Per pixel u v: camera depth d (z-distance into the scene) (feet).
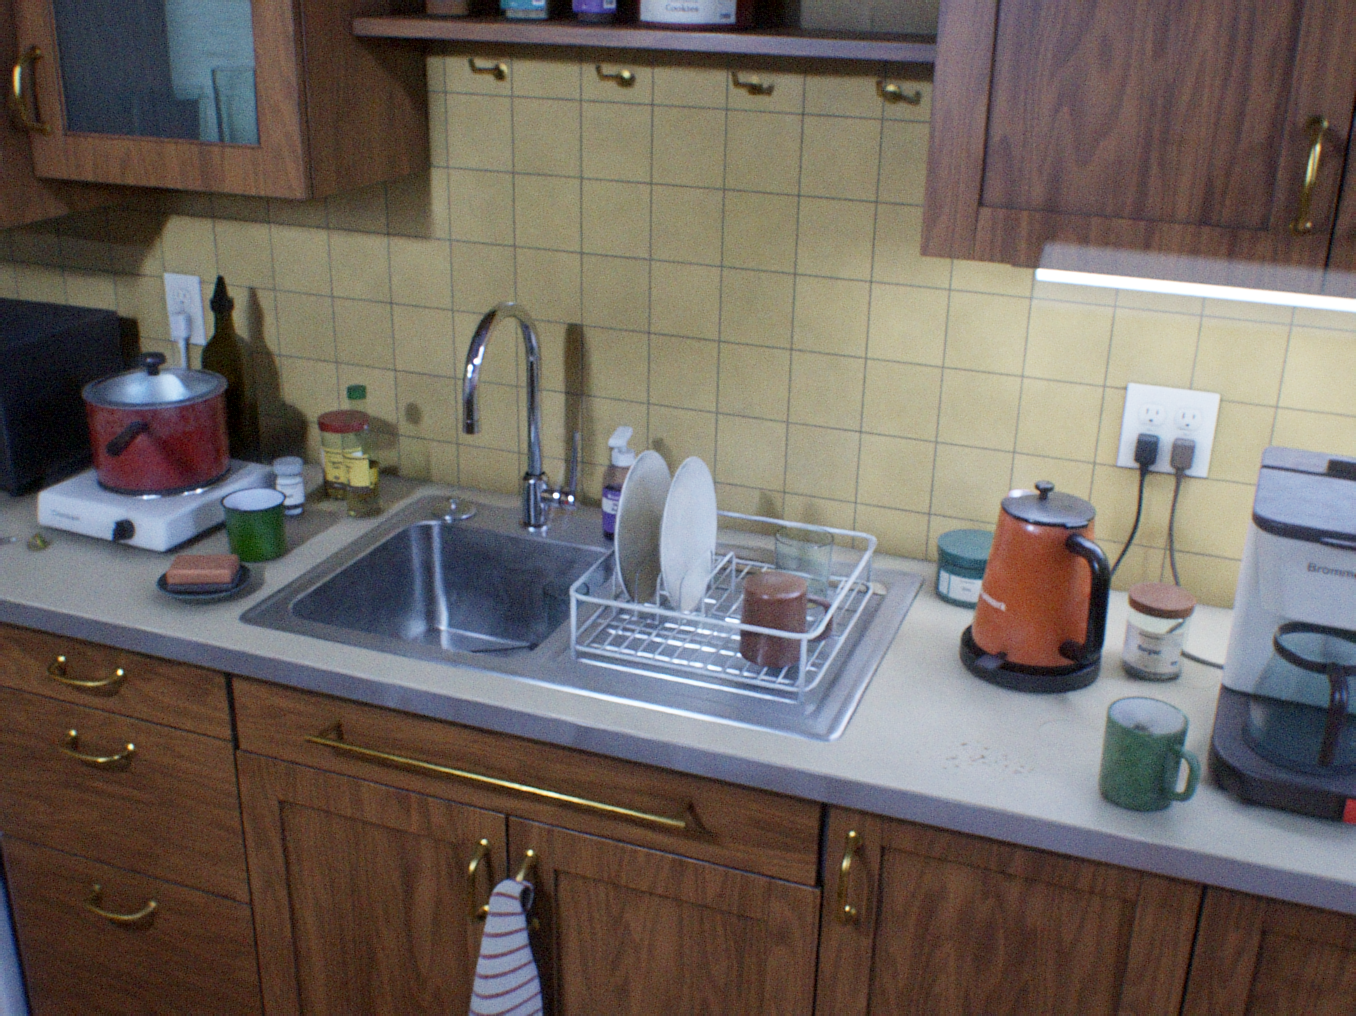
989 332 6.360
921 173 6.228
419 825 5.993
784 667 5.825
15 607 6.224
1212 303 5.990
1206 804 4.923
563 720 5.389
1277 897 4.629
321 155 6.177
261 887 6.458
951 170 5.143
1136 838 4.739
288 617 6.099
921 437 6.636
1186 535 6.359
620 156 6.681
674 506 6.021
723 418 6.953
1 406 7.022
